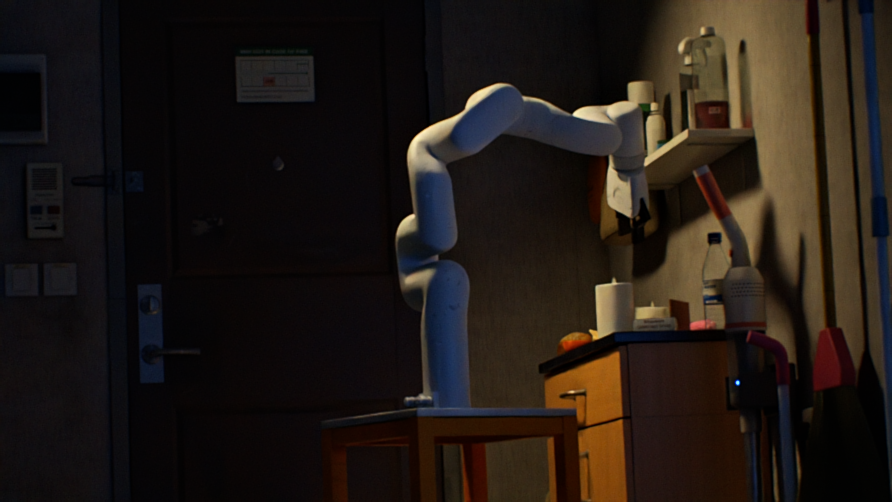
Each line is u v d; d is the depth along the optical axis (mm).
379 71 6324
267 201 6221
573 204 6359
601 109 4968
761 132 4968
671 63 5675
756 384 4689
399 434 4505
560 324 6309
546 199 6348
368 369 6207
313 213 6237
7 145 6123
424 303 4706
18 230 6099
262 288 6188
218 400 6130
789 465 4396
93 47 6195
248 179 6220
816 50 4442
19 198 6110
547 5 6420
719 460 4885
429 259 4816
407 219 4795
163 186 6180
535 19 6409
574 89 6402
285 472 6135
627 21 6097
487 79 6364
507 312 6289
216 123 6225
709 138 5020
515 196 6334
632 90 5656
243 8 6279
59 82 6167
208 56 6245
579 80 6408
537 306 6305
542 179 6353
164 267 6152
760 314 4725
